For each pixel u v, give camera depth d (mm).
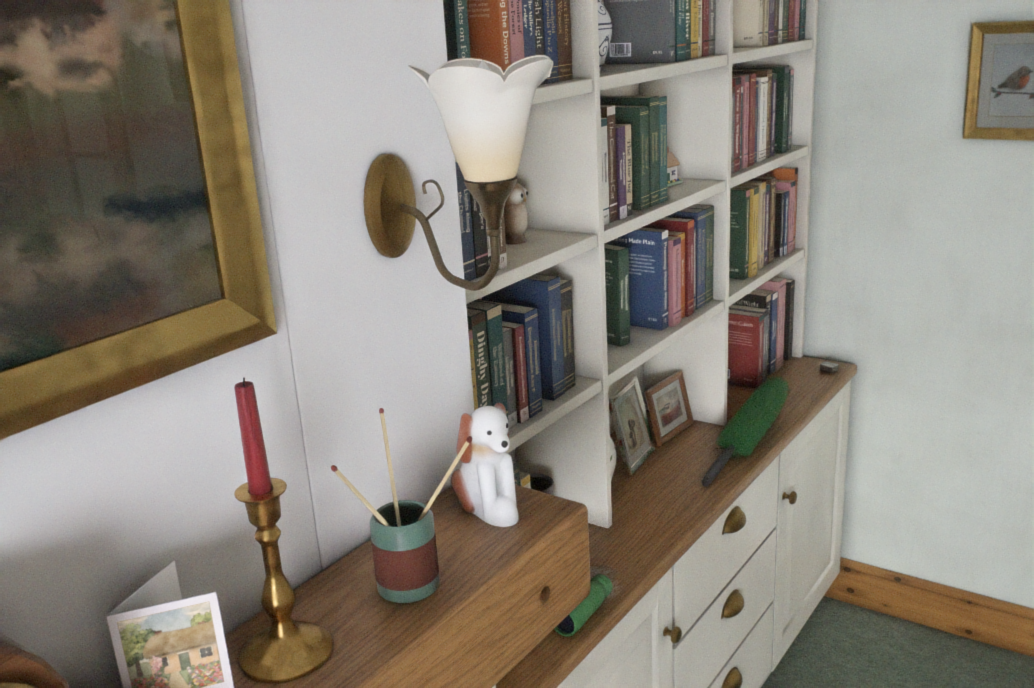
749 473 2203
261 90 948
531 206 1872
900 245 2647
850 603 3049
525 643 1143
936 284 2624
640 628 1879
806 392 2622
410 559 1018
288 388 1033
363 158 1075
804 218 2735
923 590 2901
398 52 1095
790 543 2577
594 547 1941
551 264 1691
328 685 918
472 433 1158
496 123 961
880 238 2673
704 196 2163
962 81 2438
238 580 1015
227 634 1004
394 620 1010
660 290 2129
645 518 2037
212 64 876
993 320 2567
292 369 1034
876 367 2789
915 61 2487
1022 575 2727
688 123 2257
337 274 1068
